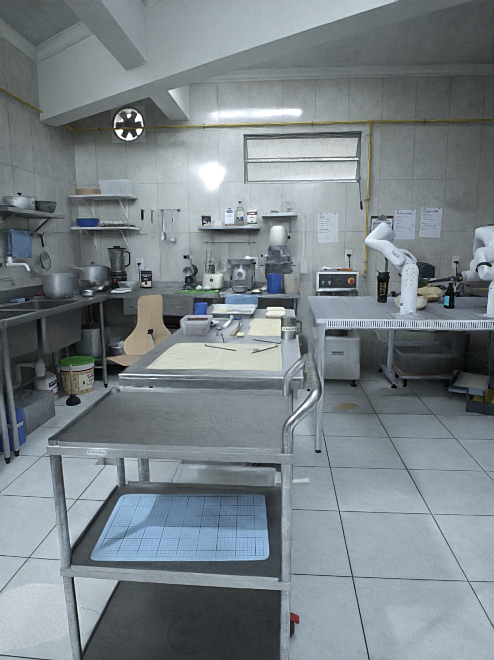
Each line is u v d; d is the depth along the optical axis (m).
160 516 1.243
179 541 1.135
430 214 4.404
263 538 1.146
